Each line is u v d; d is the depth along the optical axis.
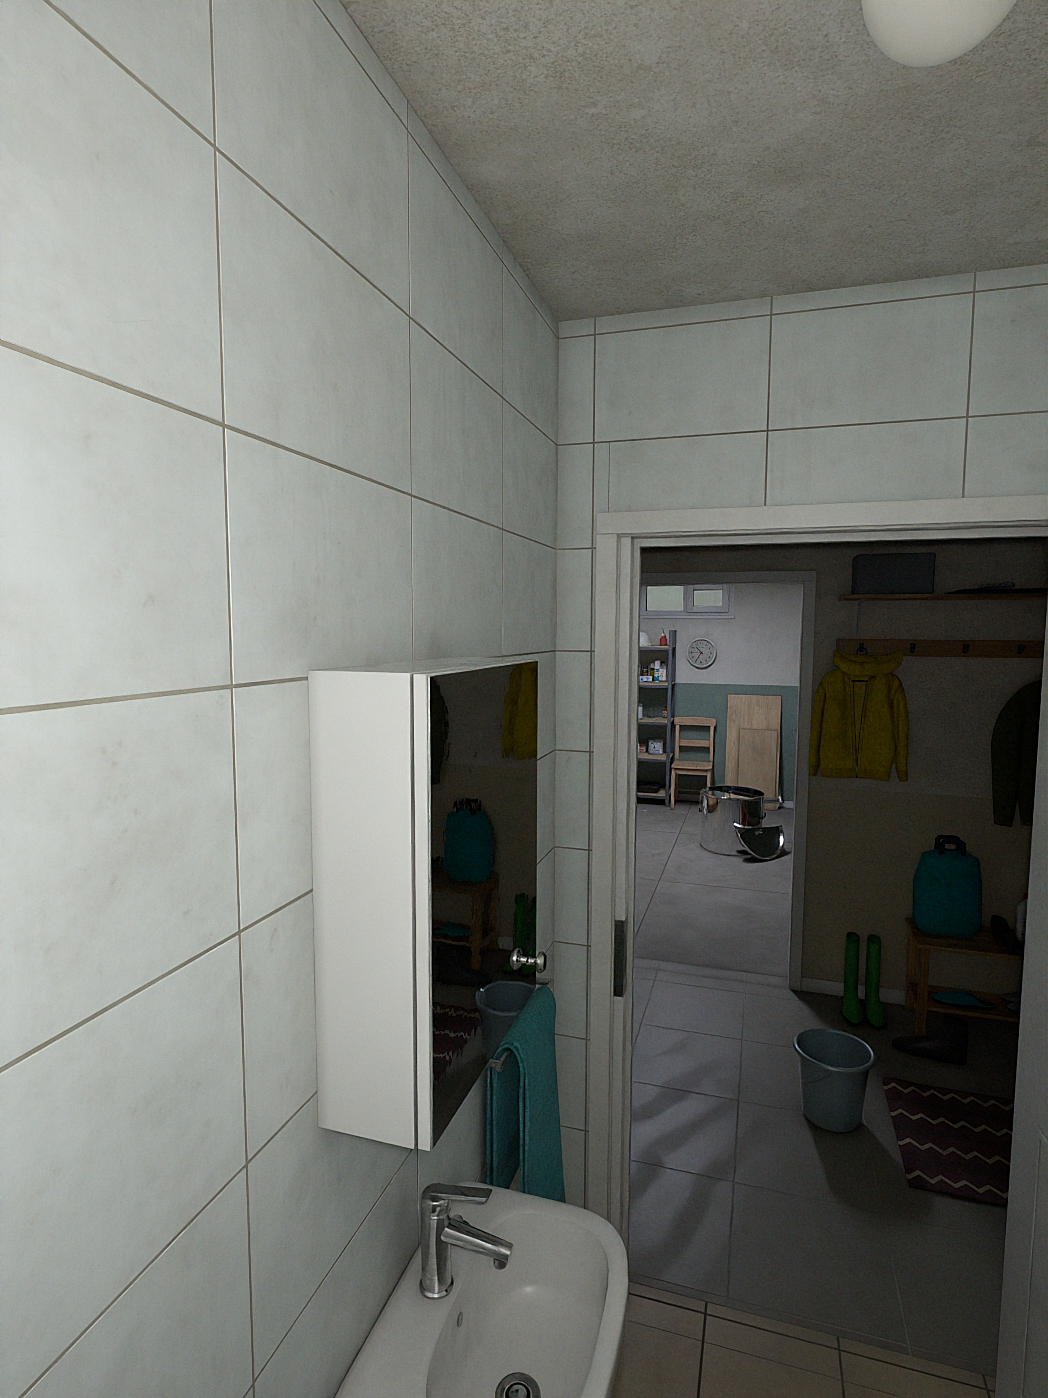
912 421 1.620
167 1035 0.680
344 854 0.876
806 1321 1.994
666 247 1.468
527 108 1.076
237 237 0.736
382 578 1.033
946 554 3.460
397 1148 1.132
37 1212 0.561
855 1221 2.330
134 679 0.632
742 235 1.422
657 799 8.021
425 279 1.131
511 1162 1.549
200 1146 0.725
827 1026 3.470
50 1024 0.567
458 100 1.060
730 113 1.084
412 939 0.861
